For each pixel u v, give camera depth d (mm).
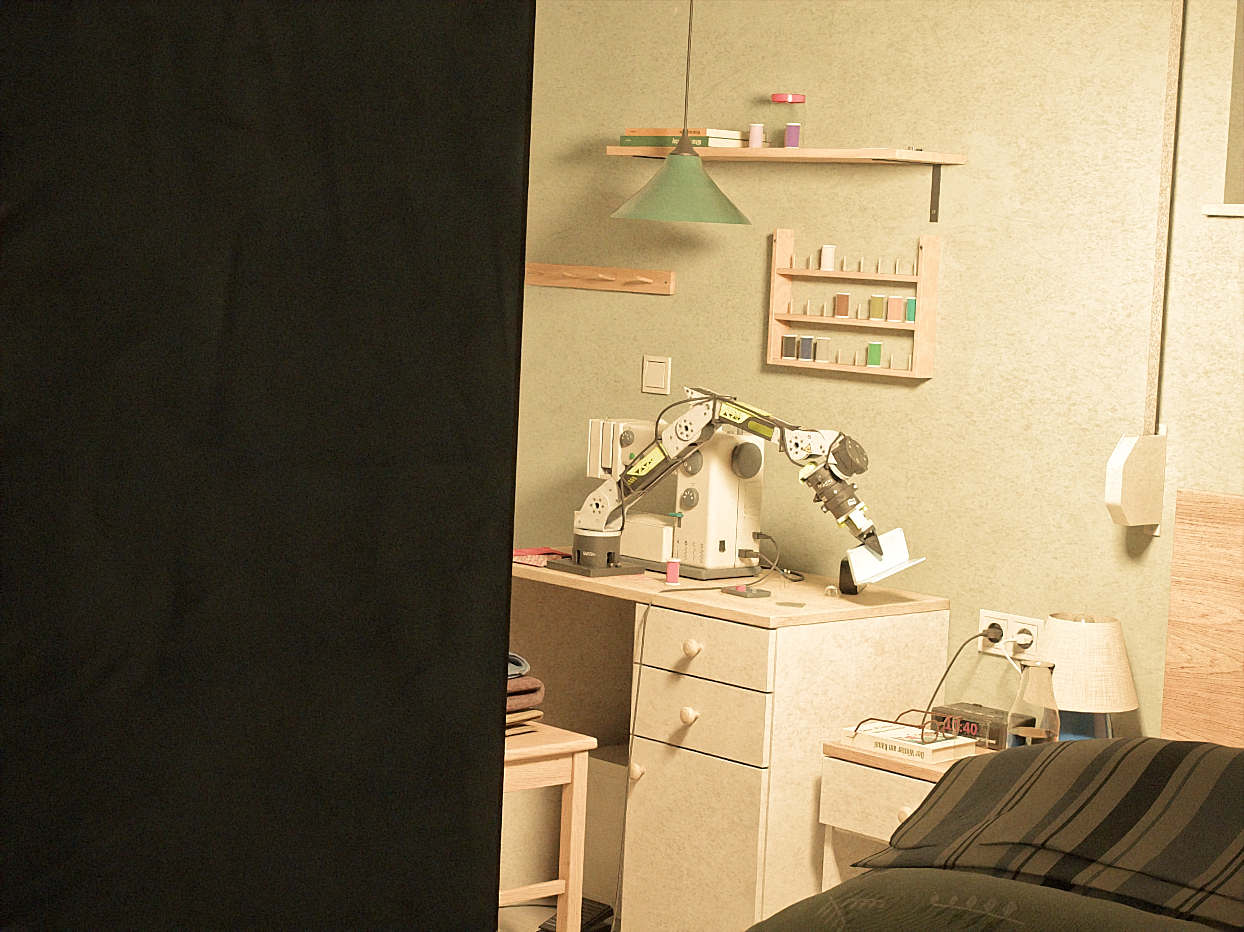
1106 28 4504
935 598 4794
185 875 1526
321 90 1546
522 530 5739
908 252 4863
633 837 4748
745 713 4518
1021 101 4650
